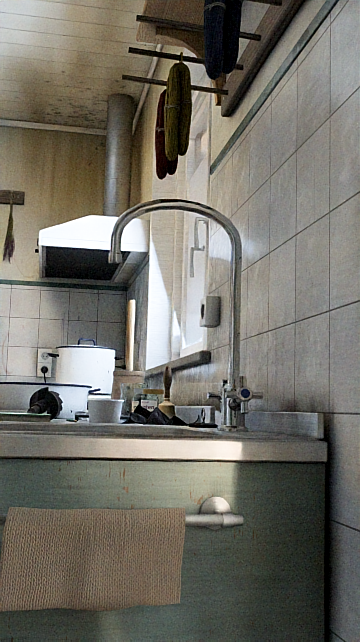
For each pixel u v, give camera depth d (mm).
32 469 963
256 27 1568
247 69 1538
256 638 991
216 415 1653
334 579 1012
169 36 1813
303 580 1012
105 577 882
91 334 3834
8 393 2308
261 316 1422
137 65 3219
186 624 976
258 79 1531
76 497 969
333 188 1089
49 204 3874
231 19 1128
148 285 3058
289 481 1025
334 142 1095
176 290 3026
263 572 1003
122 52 3106
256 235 1485
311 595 1012
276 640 995
